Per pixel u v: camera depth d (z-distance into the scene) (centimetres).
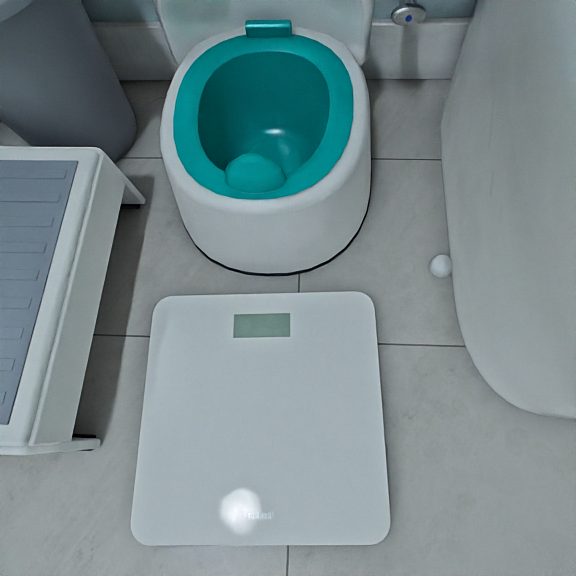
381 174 61.0
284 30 49.3
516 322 36.0
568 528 44.8
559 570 43.5
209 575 44.6
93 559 45.6
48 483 48.5
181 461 46.4
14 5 38.3
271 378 49.1
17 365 39.5
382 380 50.9
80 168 47.3
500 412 49.1
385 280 55.3
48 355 40.6
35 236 44.3
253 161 39.6
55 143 55.2
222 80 51.6
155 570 45.0
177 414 48.2
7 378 39.1
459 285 51.0
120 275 57.3
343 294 52.3
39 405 39.3
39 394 39.4
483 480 46.7
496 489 46.3
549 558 43.9
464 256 48.9
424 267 55.7
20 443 37.4
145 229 59.6
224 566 44.9
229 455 46.4
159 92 68.4
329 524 43.6
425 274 55.4
